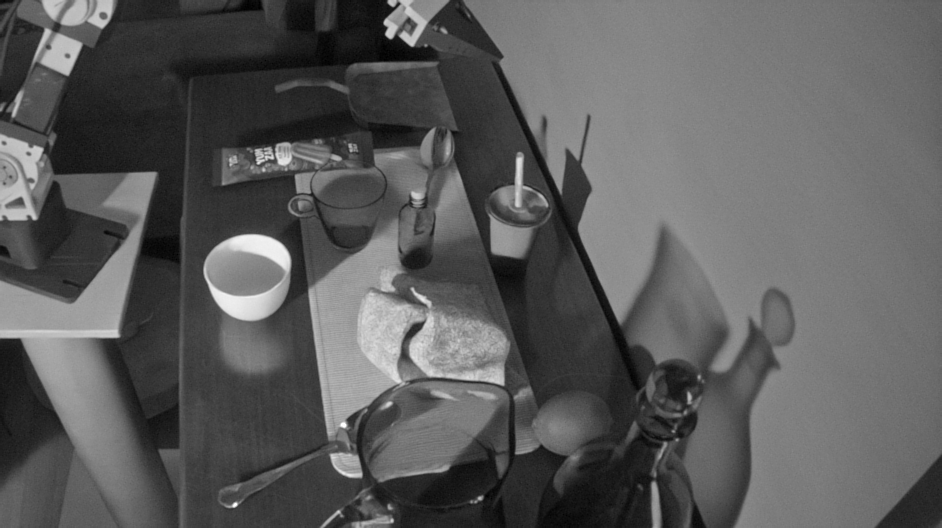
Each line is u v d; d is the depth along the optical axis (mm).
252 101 1121
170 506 1357
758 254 603
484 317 825
